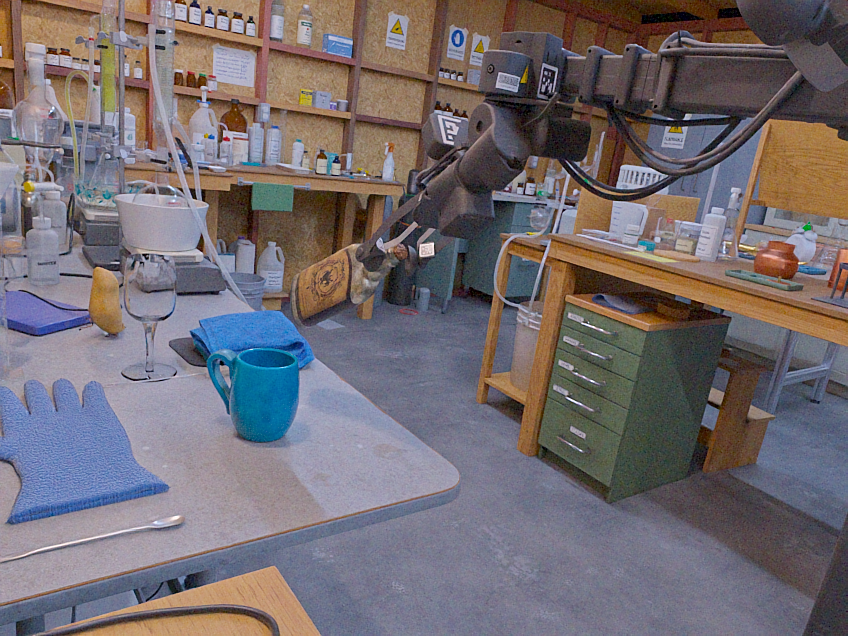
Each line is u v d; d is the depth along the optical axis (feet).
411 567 5.894
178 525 2.137
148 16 10.850
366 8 13.263
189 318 4.247
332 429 2.966
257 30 12.186
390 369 10.804
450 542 6.344
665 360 7.213
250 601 1.737
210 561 2.042
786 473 8.933
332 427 2.986
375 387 9.951
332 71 13.266
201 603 1.706
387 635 5.054
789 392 12.537
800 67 1.336
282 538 2.178
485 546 6.357
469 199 2.073
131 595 3.861
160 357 3.528
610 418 7.295
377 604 5.372
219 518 2.203
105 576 1.866
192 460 2.542
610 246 7.282
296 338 3.587
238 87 12.309
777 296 5.584
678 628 5.583
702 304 9.681
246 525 2.186
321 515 2.300
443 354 11.944
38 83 3.817
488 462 8.069
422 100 14.681
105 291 3.559
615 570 6.263
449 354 11.991
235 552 2.086
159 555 1.982
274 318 3.731
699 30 16.129
